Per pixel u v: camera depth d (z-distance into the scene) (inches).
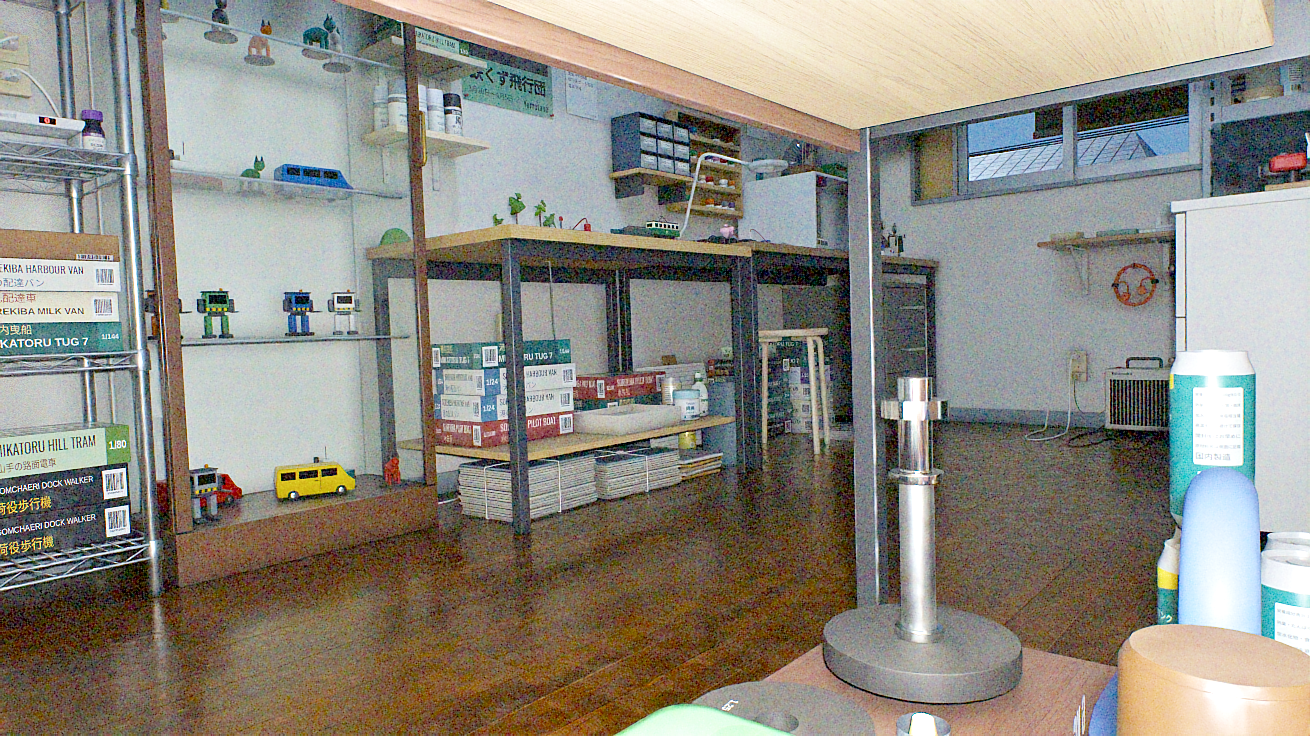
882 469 32.70
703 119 127.76
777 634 47.70
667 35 20.35
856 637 26.71
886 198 150.94
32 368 64.32
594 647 46.68
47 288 56.45
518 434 72.83
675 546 67.83
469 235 74.77
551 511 81.15
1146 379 118.46
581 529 74.69
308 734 37.54
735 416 106.55
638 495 89.17
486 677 43.09
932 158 146.96
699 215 130.77
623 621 50.69
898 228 149.80
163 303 59.82
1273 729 9.34
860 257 32.13
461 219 96.06
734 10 18.89
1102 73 24.82
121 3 57.17
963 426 137.20
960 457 106.56
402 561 66.04
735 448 107.00
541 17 18.92
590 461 86.01
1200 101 120.12
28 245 55.70
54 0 64.64
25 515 56.29
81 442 58.67
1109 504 77.41
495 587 58.40
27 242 55.65
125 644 49.68
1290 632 20.45
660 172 114.41
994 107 28.68
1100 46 22.31
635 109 119.19
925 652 25.31
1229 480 16.21
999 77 24.87
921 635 25.96
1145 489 83.44
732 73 23.58
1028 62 23.50
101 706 41.19
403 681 42.94
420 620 52.12
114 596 59.35
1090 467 96.49
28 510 56.48
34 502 56.73
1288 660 10.15
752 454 102.54
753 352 101.53
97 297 59.01
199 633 51.13
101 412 68.52
